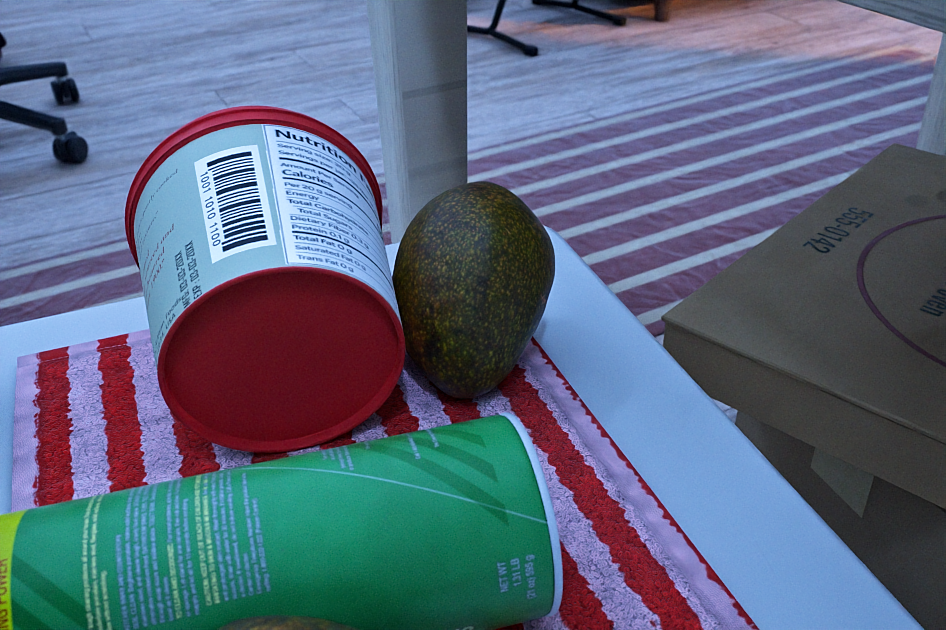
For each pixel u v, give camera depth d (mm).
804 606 314
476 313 378
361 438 385
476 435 286
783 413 509
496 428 289
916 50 2171
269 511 262
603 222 1494
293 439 381
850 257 588
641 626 304
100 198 1622
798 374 489
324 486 268
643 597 314
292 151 377
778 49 2206
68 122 1924
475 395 392
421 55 604
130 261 1425
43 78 1944
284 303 337
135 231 394
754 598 318
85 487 365
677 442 385
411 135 631
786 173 1629
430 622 268
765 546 337
